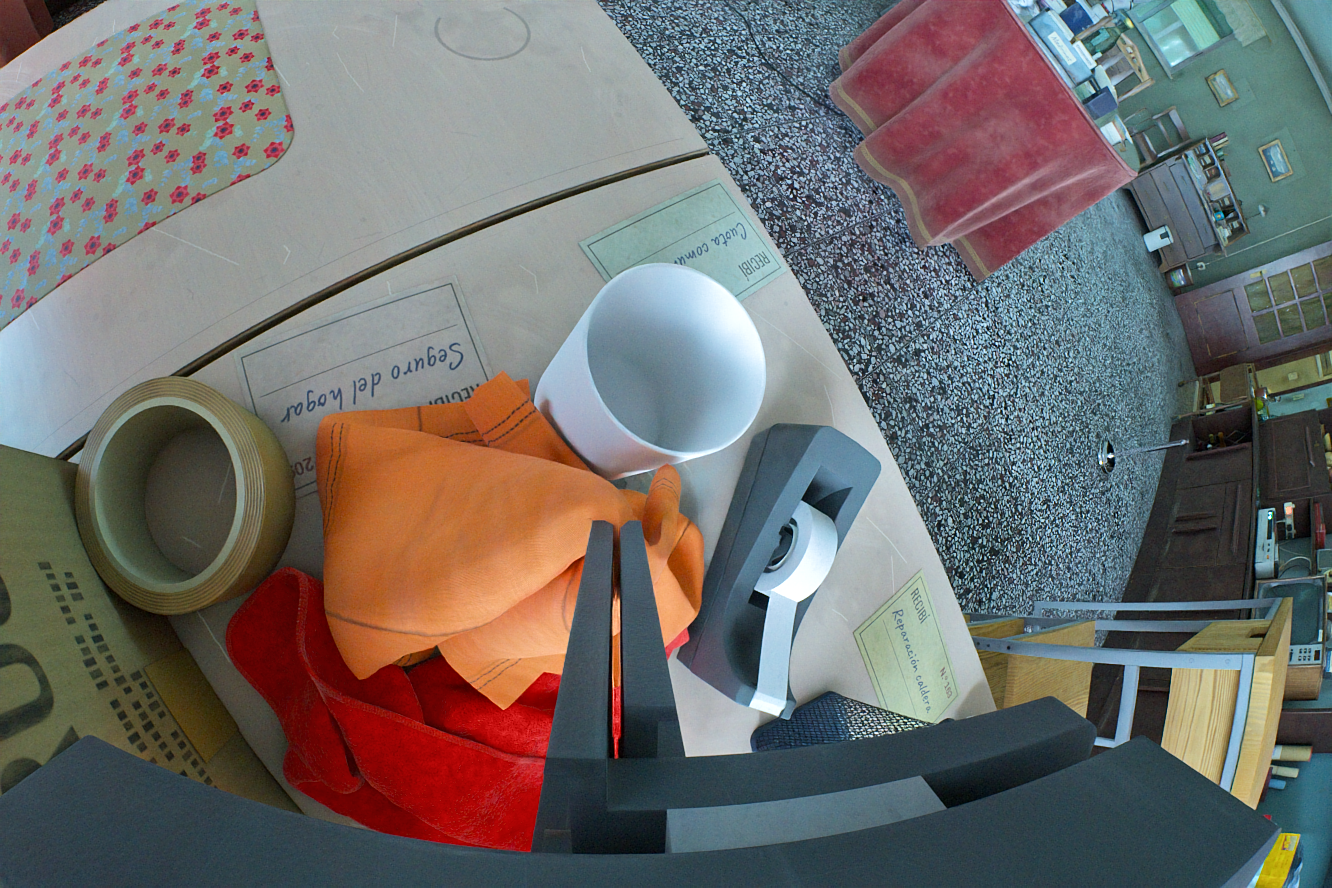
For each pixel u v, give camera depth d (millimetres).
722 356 232
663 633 253
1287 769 730
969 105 1162
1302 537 1420
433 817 199
